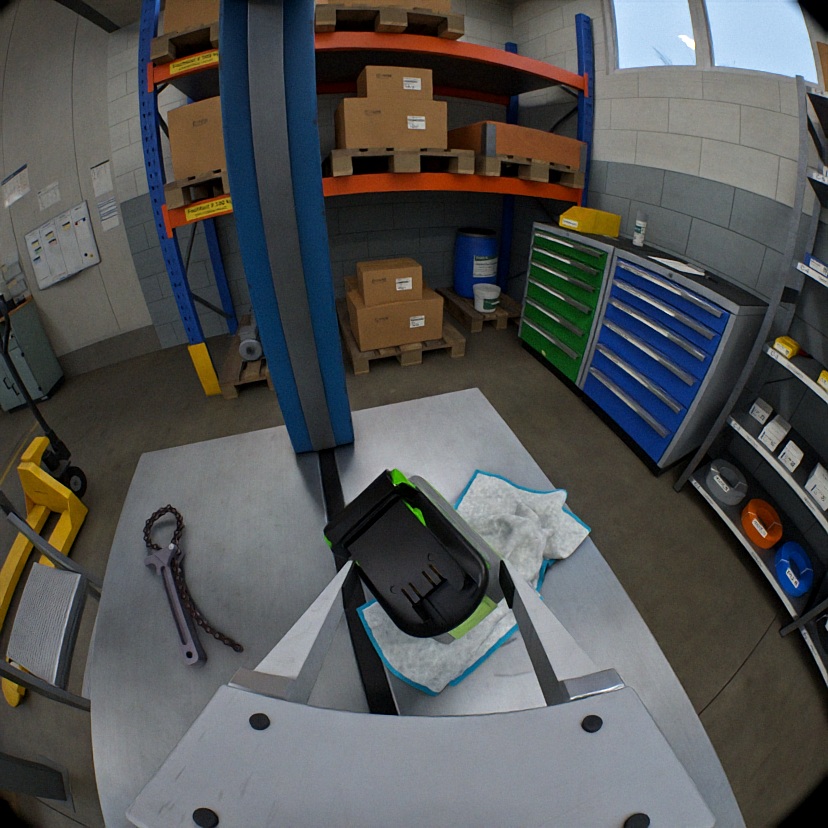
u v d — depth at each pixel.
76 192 1.564
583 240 1.521
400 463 0.439
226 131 0.206
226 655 0.234
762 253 0.878
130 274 2.234
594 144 1.673
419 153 1.464
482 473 0.416
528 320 2.195
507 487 0.393
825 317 0.614
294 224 0.277
